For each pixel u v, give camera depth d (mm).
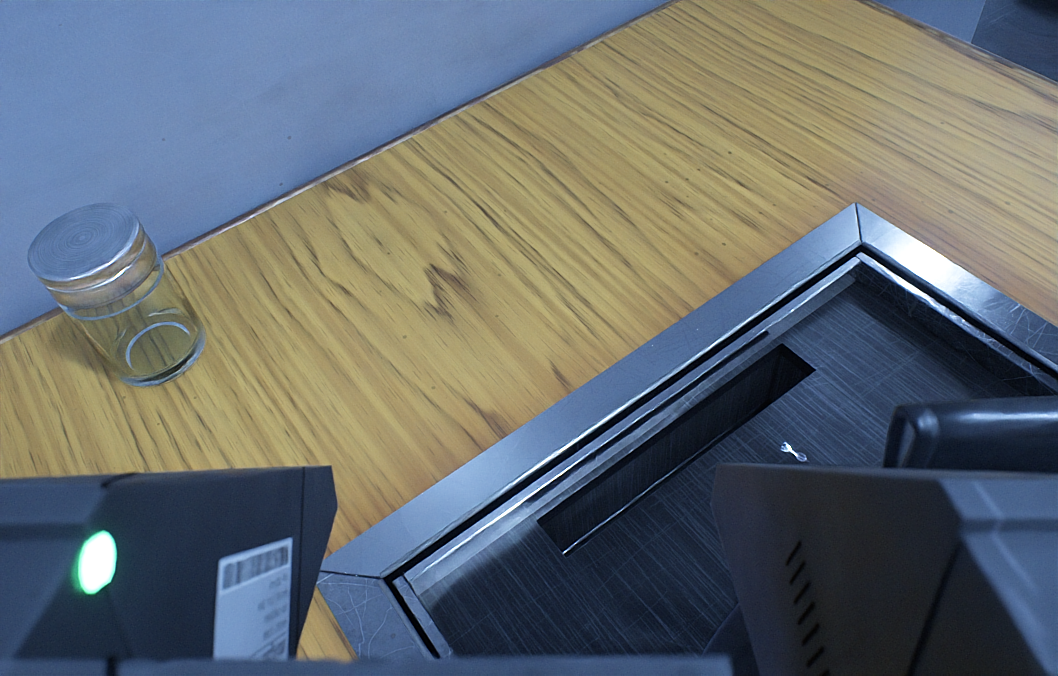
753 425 398
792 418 399
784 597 122
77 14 399
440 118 558
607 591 352
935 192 468
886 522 87
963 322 407
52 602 68
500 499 370
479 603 354
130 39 420
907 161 487
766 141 511
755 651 137
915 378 407
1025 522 72
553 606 350
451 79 558
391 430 399
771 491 128
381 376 421
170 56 437
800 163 495
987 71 535
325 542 158
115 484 77
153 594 85
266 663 58
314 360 431
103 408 424
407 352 429
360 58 506
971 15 952
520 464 377
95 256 372
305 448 397
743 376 424
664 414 402
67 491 75
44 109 415
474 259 468
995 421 181
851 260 440
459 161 526
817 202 472
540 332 429
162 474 106
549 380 409
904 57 553
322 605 346
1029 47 1706
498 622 348
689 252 456
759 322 426
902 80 537
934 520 77
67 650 70
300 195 519
